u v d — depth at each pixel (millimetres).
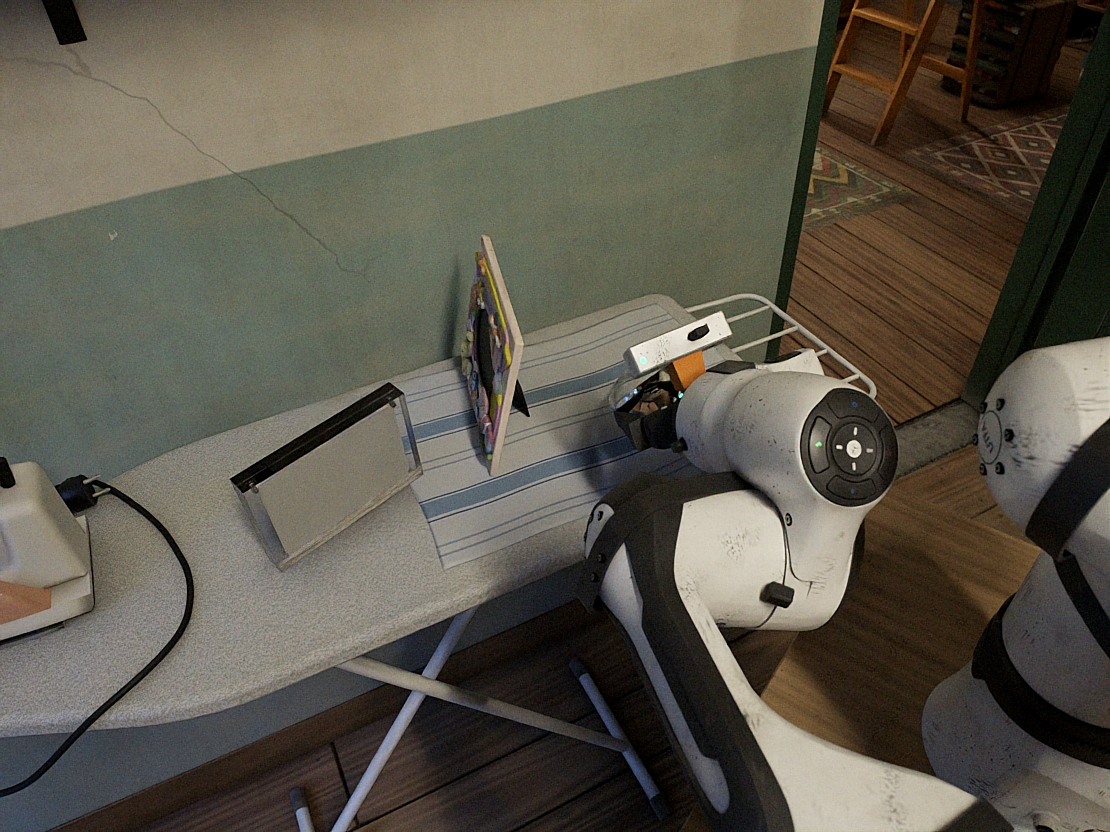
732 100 1093
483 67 905
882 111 3862
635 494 504
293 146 860
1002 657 522
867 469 472
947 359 2391
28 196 769
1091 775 503
